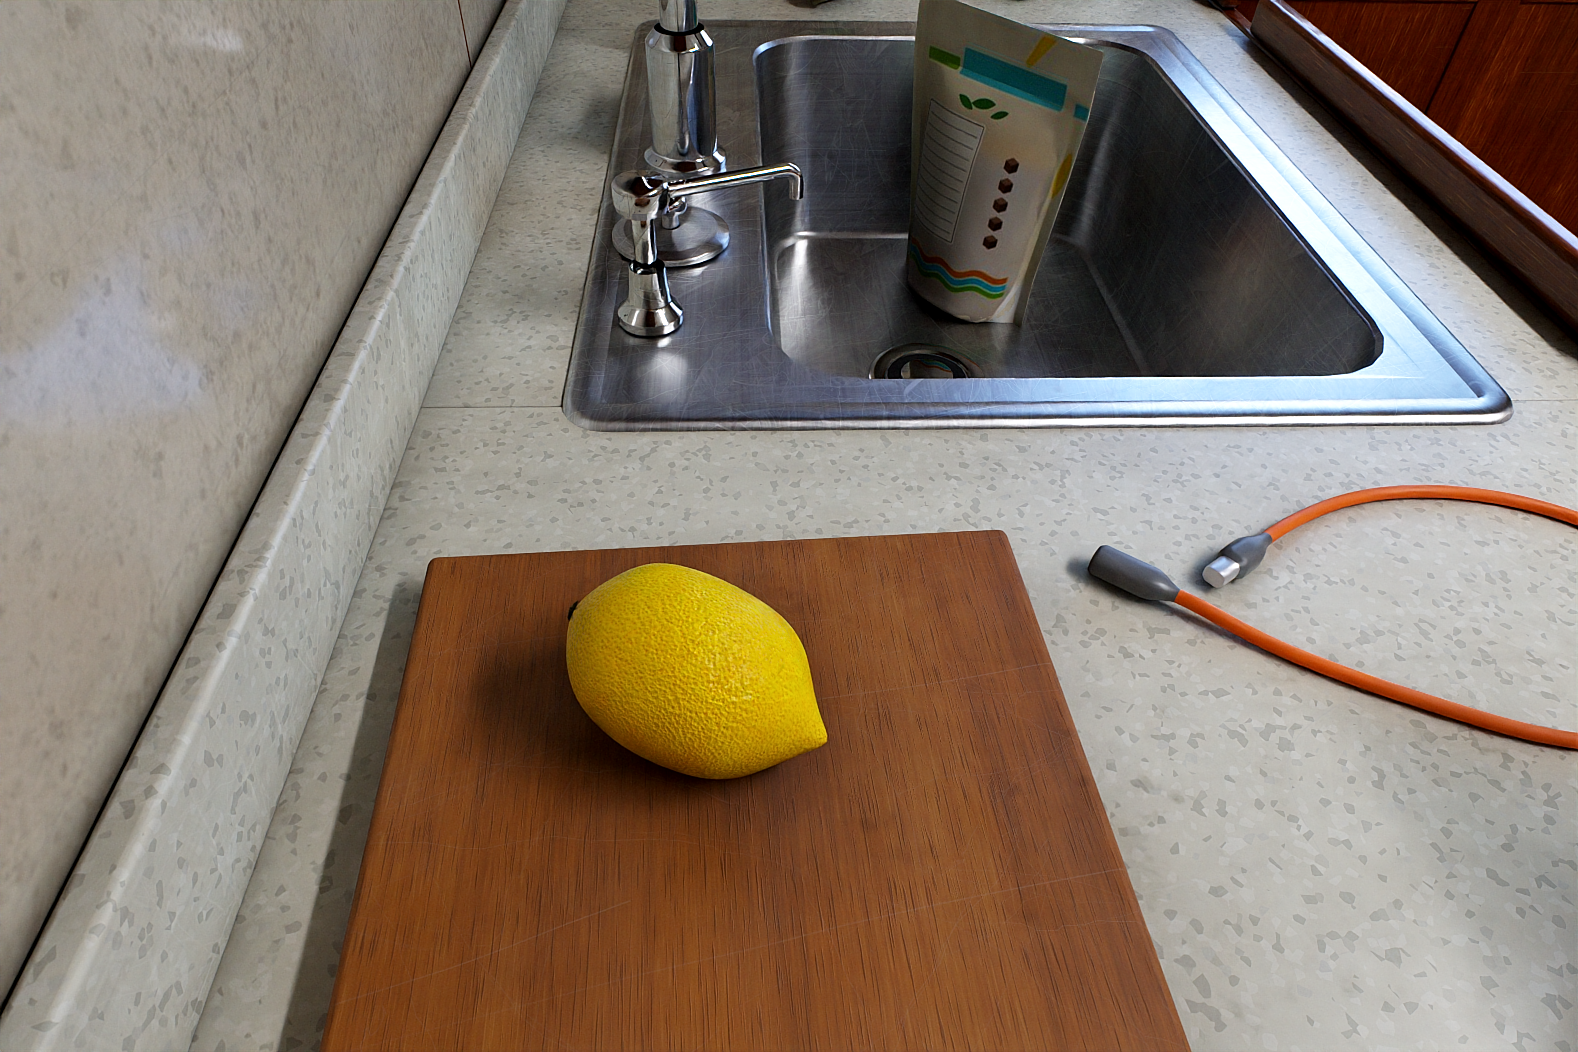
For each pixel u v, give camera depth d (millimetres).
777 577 367
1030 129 734
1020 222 773
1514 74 1329
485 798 299
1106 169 886
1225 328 682
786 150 885
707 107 619
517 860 285
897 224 941
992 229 784
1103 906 279
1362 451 459
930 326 836
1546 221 553
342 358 390
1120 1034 255
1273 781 333
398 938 269
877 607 357
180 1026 261
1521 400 491
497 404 470
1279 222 623
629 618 280
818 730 294
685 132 622
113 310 262
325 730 339
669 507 421
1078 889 283
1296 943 294
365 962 264
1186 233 742
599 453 446
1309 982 286
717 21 849
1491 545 416
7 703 222
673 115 615
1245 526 421
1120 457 452
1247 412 471
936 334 828
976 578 369
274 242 353
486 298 535
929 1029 255
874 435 459
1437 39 1294
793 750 291
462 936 269
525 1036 252
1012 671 338
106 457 258
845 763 311
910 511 423
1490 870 311
